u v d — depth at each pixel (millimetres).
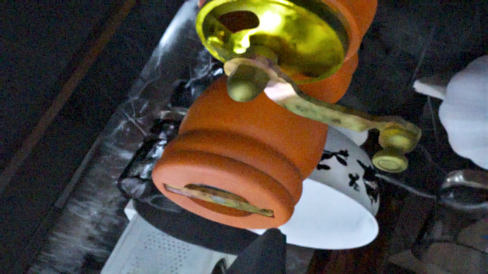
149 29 414
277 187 270
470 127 318
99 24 160
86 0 162
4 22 153
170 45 422
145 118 514
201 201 299
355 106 421
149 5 394
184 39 413
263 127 276
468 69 324
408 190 491
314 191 459
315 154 290
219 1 215
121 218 930
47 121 159
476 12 325
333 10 213
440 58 360
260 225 296
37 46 153
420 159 451
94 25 159
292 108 227
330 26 211
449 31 341
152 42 425
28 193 516
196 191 287
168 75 453
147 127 526
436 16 335
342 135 407
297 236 450
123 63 456
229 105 281
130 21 413
